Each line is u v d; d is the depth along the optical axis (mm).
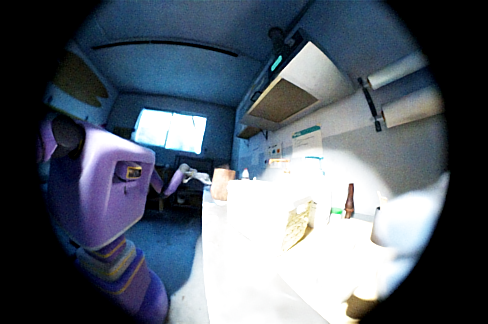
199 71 1694
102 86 1135
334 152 456
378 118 213
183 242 941
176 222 1357
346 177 370
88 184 111
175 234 1049
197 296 317
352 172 346
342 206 350
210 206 425
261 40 1067
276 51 768
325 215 240
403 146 143
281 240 153
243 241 207
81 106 726
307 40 216
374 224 114
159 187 579
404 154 137
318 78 348
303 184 624
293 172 733
